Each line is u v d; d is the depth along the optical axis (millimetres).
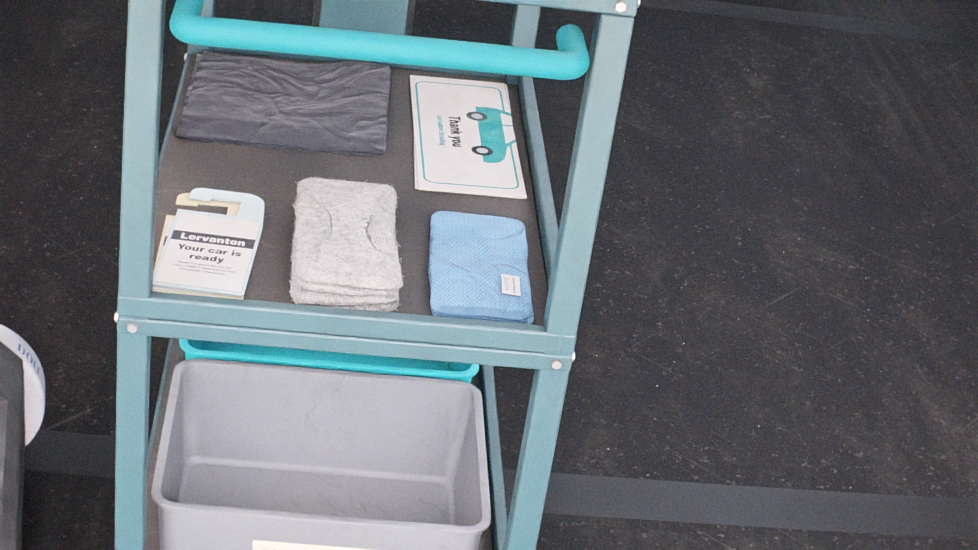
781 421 2404
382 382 1863
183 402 1848
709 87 3413
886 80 3580
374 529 1652
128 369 1501
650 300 2651
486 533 1857
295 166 1754
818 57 3640
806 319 2661
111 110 2987
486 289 1568
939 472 2339
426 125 1867
